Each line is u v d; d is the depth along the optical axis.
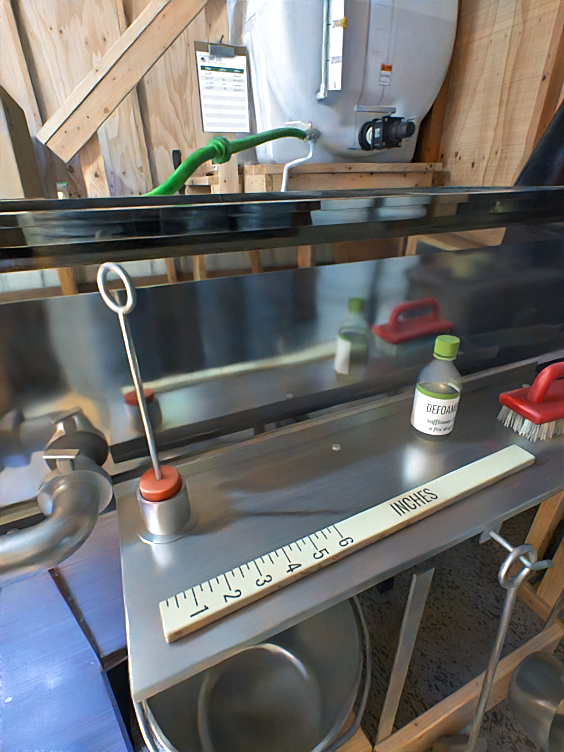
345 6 1.423
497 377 0.568
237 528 0.342
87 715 0.587
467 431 0.466
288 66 1.468
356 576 0.298
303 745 0.469
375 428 0.476
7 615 0.442
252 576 0.289
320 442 0.453
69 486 0.339
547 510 0.770
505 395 0.463
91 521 0.325
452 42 1.684
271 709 0.501
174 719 0.417
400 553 0.316
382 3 1.465
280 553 0.306
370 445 0.445
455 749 0.480
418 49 1.606
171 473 0.337
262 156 1.823
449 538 0.328
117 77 1.457
